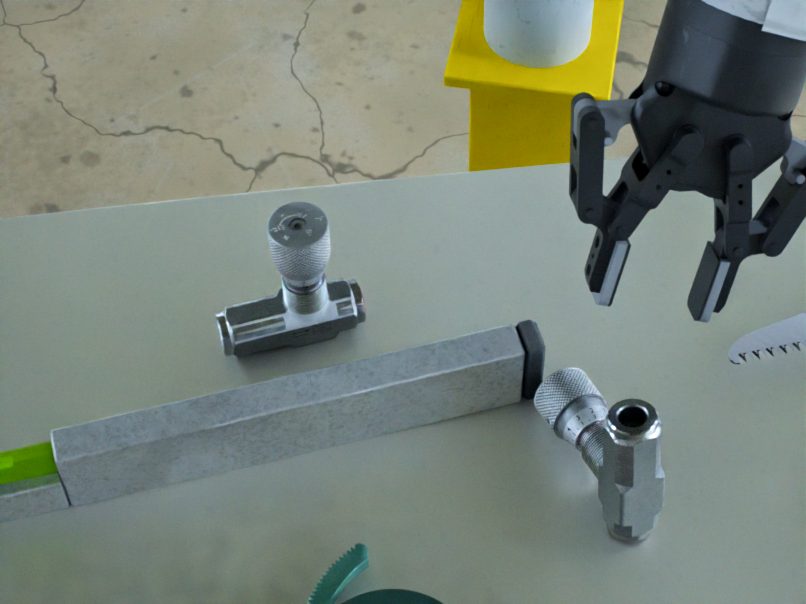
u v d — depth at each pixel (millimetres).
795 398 927
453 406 912
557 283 979
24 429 924
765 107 747
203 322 967
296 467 907
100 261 996
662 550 871
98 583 865
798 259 987
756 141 784
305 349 954
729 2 725
